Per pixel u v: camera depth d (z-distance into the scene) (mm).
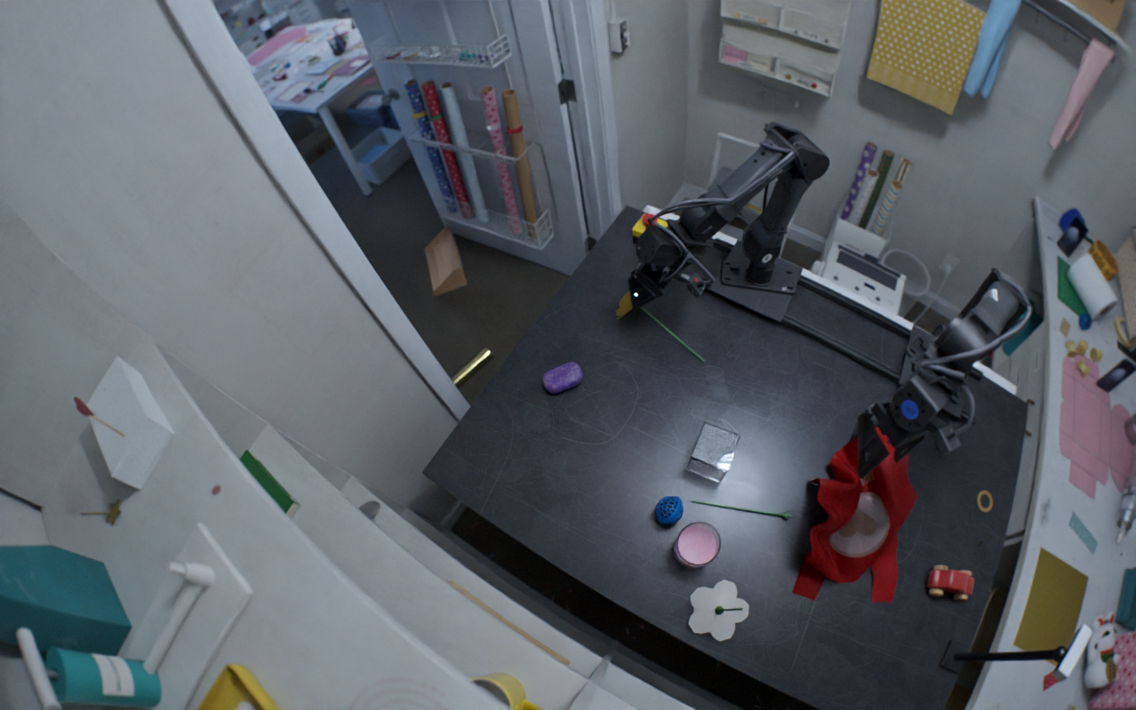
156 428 436
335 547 735
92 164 401
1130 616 467
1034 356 1013
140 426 417
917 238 1778
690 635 808
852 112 1534
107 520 423
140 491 435
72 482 462
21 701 177
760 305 1082
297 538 386
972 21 790
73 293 431
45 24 228
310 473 806
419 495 1586
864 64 1328
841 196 1906
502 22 1257
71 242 419
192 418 470
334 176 3186
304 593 361
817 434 946
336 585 362
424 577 695
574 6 1131
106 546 406
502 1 1184
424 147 2064
